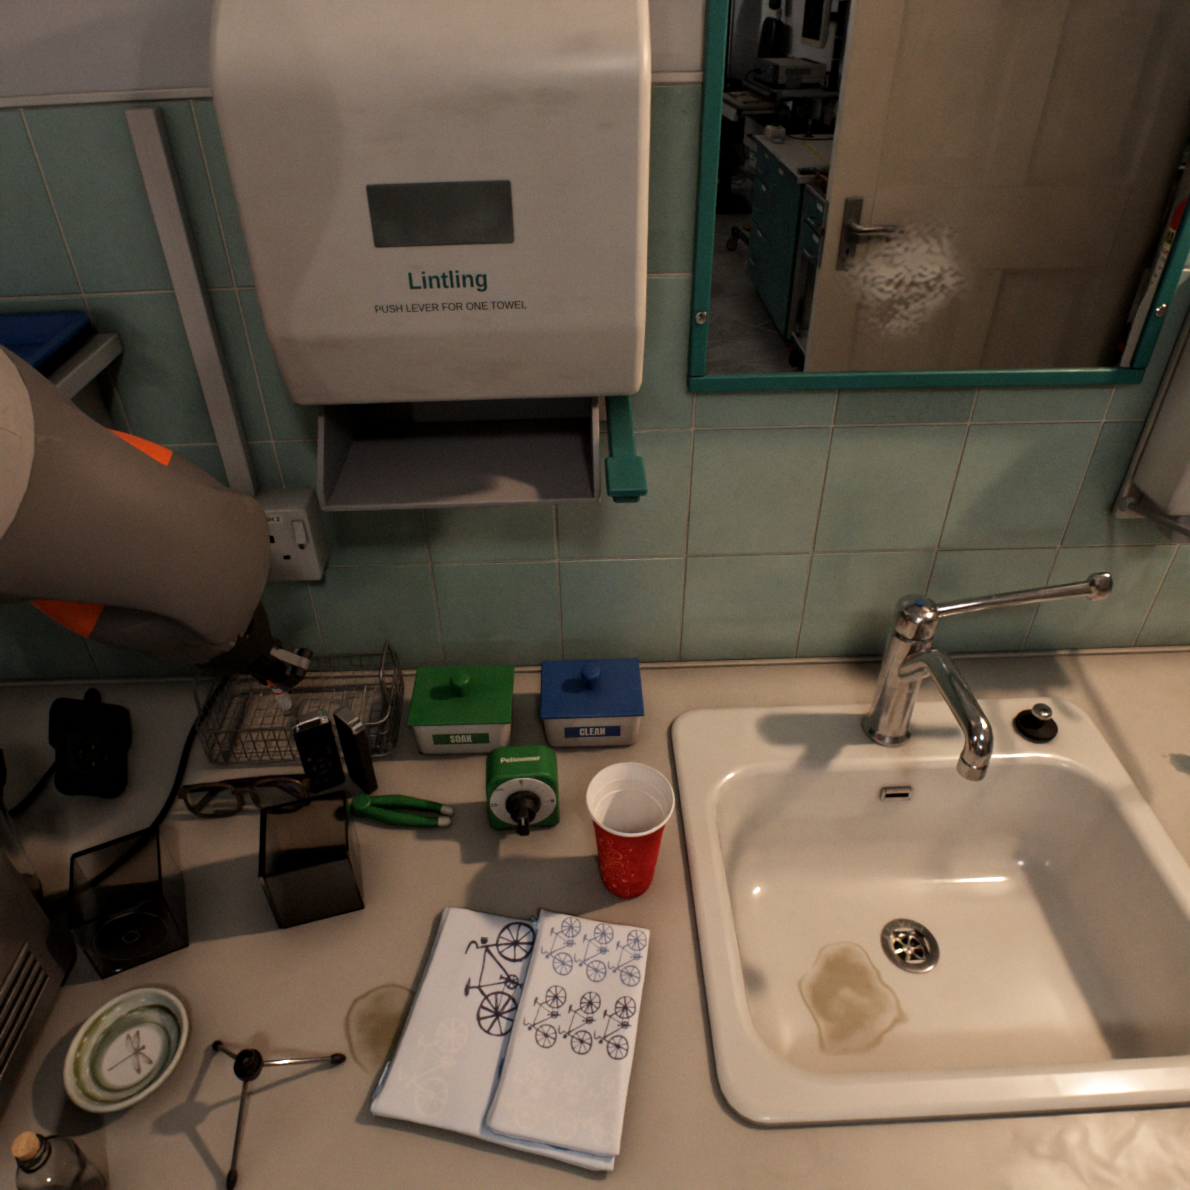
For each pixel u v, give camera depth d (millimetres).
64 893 798
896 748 913
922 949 883
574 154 551
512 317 612
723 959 727
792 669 1030
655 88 682
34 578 409
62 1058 676
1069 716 945
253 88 524
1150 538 947
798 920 905
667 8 658
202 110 682
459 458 773
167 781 907
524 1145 615
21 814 874
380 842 841
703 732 938
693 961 736
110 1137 629
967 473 894
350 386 658
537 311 610
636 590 974
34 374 406
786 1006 830
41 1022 681
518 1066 653
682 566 956
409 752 935
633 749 933
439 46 521
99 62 668
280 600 971
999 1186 594
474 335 621
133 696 1012
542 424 824
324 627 995
